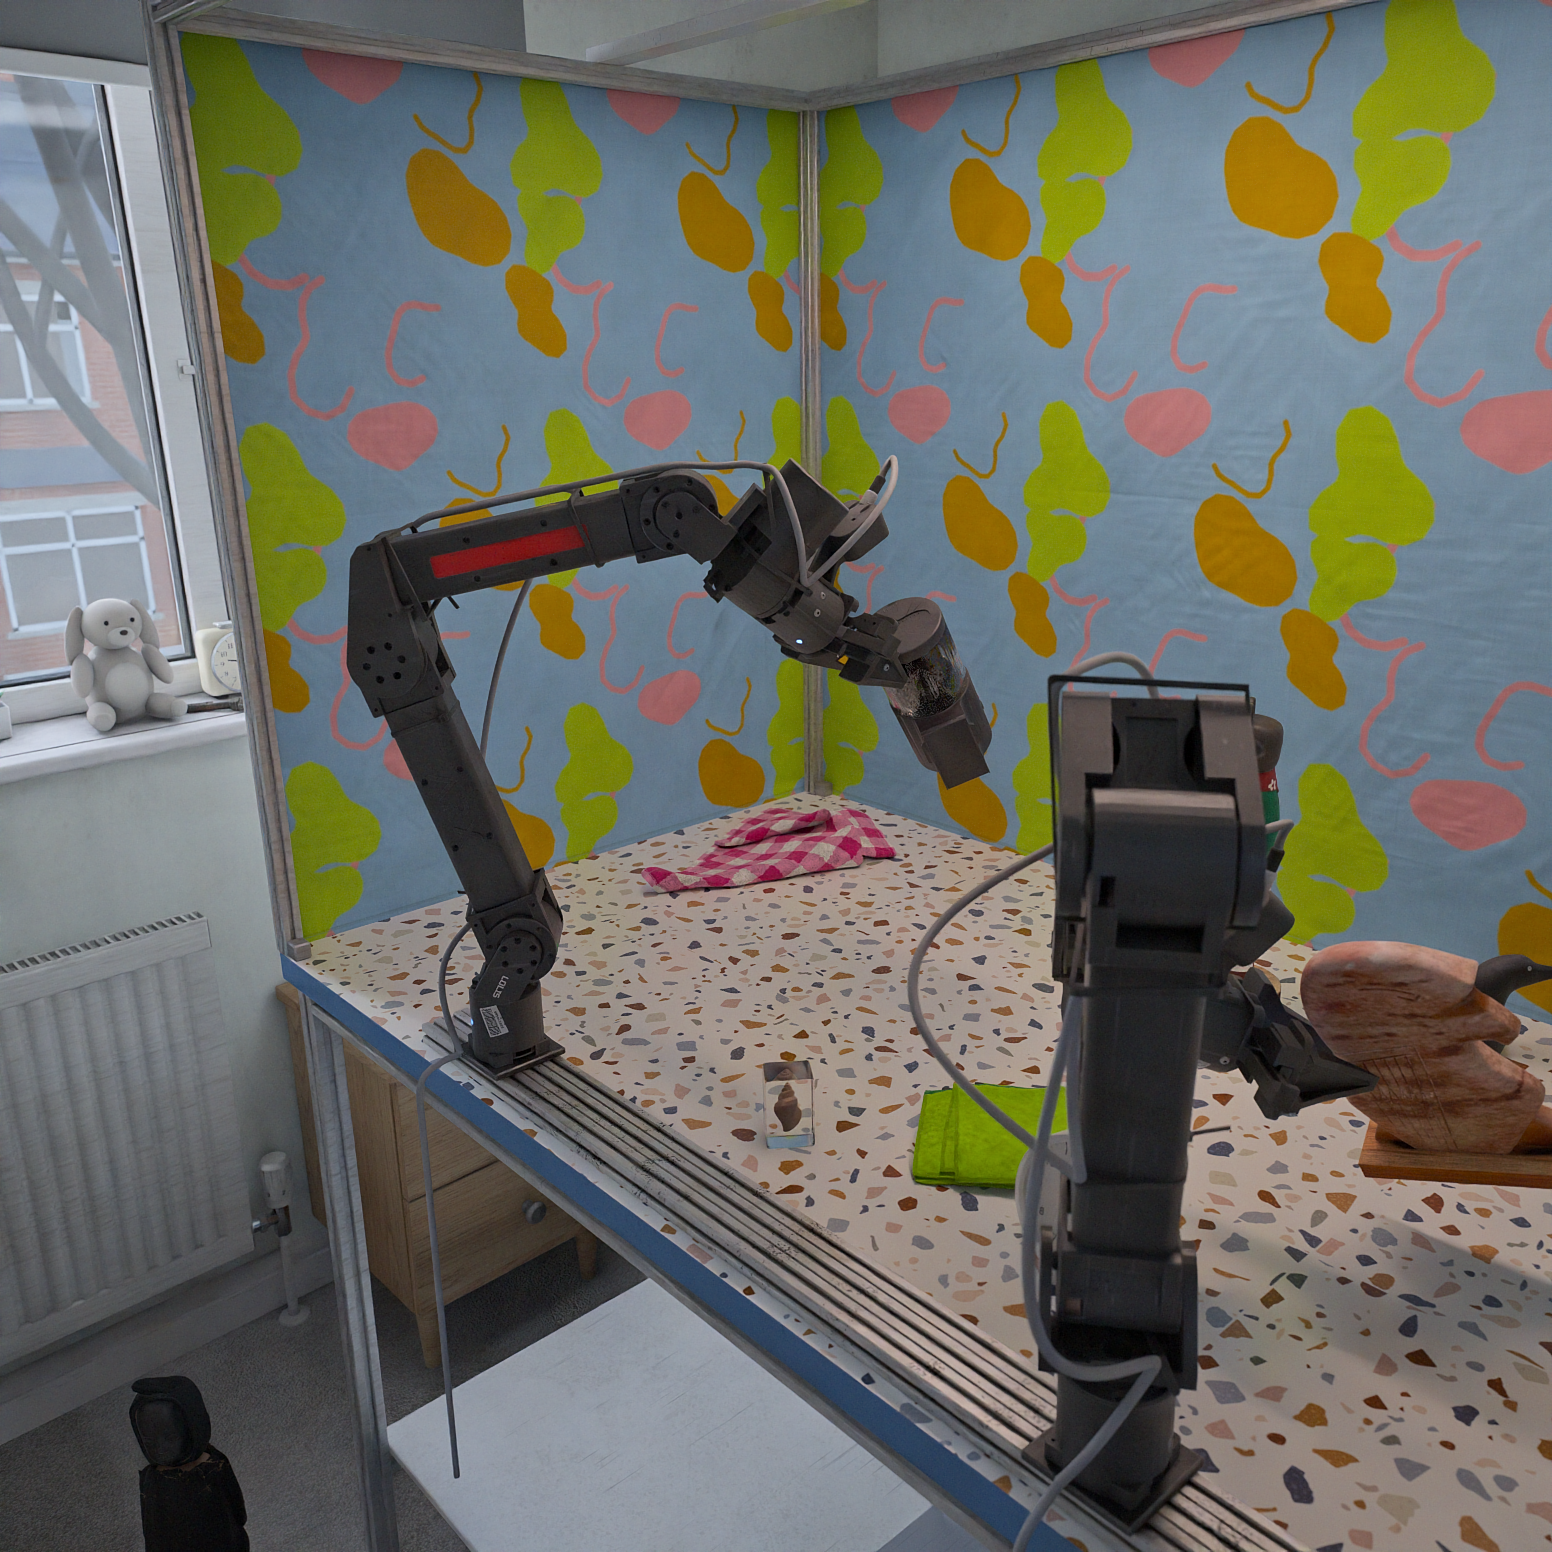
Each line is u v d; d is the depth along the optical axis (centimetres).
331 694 144.1
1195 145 133.9
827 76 249.0
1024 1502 76.1
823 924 150.4
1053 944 87.0
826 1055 123.0
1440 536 124.5
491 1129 116.7
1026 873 163.7
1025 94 146.6
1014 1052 123.0
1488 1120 89.0
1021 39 233.5
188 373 199.2
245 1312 219.7
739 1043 125.4
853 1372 85.6
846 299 171.5
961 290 158.1
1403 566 127.5
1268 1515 75.3
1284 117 127.1
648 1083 119.0
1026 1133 69.8
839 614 111.8
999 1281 93.5
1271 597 137.7
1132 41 134.4
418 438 144.5
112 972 187.9
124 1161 194.8
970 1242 97.5
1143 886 59.0
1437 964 84.5
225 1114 203.5
